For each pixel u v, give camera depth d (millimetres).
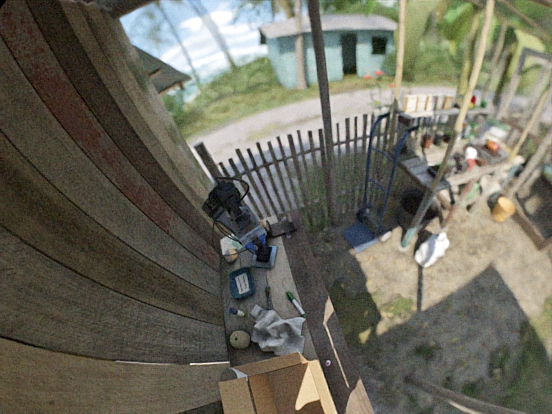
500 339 1027
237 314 740
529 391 654
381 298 1513
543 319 943
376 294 1542
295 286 849
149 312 395
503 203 1664
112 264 320
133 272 387
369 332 1363
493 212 1739
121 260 355
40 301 113
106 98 320
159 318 424
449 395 545
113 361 221
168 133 741
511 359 890
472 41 1094
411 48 1199
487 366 943
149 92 575
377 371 1168
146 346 331
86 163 269
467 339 1131
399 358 1193
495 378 858
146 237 482
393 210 2054
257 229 506
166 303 480
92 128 281
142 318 361
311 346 679
